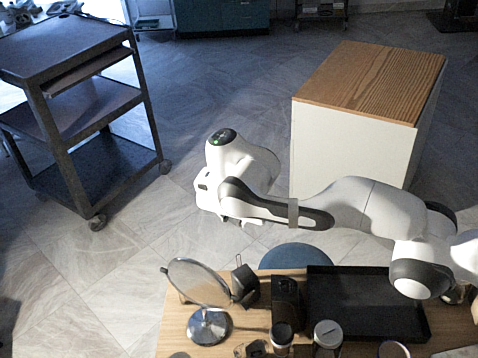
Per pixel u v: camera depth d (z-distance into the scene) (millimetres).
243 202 871
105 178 2680
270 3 4984
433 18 4730
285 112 3506
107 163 2796
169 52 4524
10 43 2212
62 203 2551
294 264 1748
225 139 931
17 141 3145
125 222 2646
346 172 2295
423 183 2759
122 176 2686
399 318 1241
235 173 905
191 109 3627
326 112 2124
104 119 2327
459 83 3683
